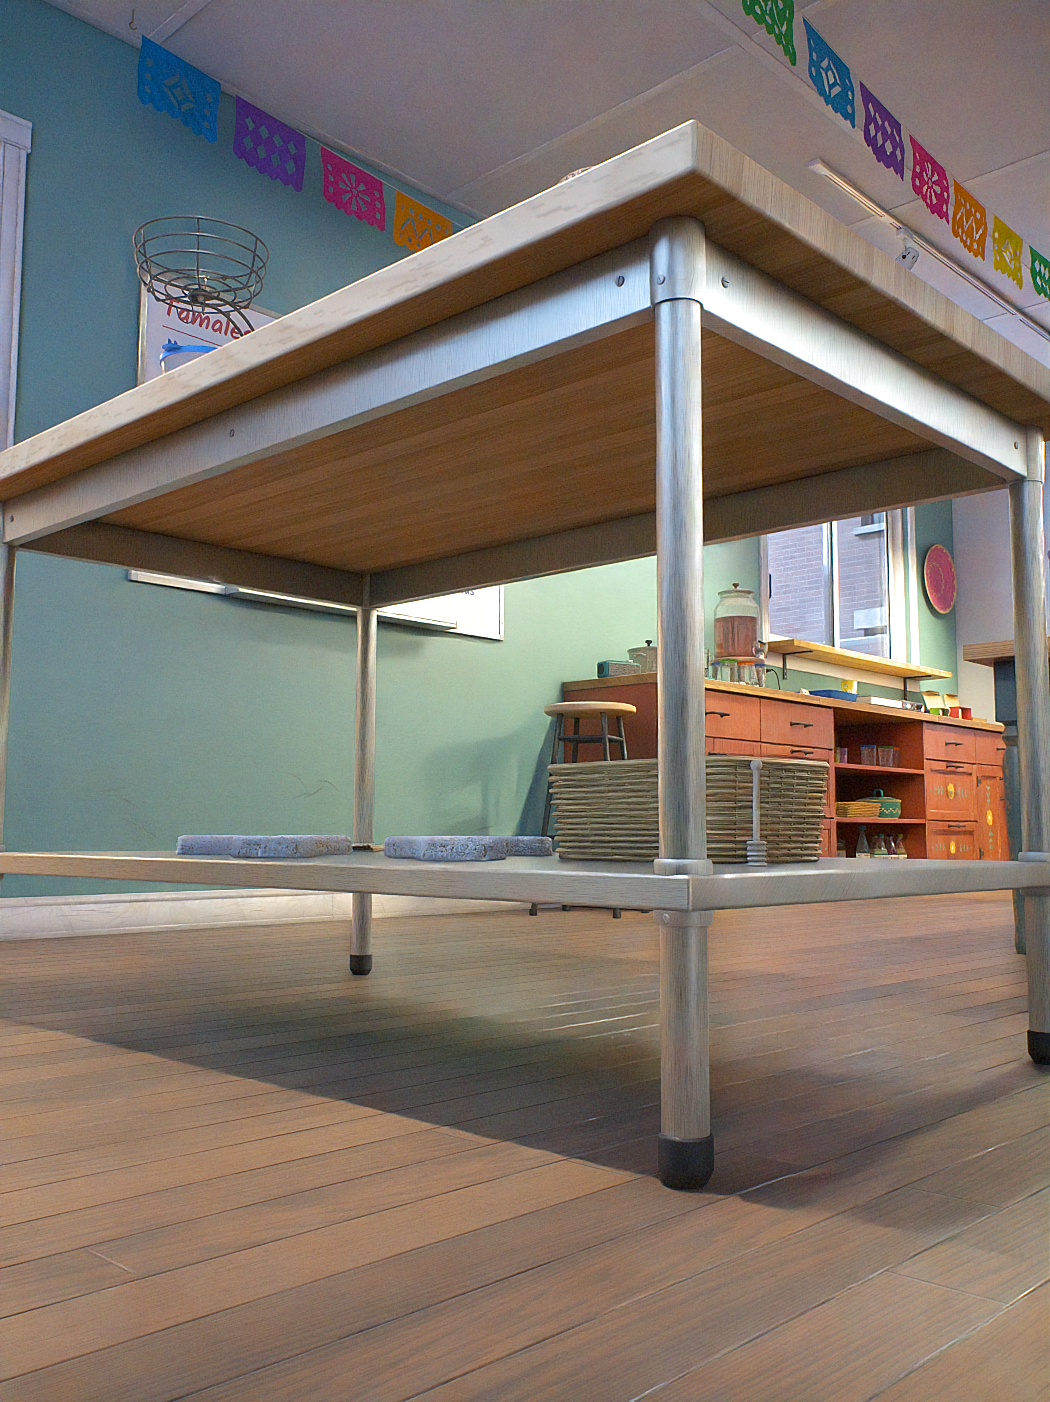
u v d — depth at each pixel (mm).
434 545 2303
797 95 3948
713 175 1016
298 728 3974
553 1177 1026
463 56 3756
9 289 3370
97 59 3626
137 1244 857
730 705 4903
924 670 6772
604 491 1935
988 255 5029
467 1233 885
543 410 1566
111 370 3587
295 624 3994
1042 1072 1494
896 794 6170
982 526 7496
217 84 3738
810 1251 848
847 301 1244
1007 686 3034
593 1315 734
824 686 6380
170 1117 1237
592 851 1502
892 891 1245
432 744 4388
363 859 1535
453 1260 827
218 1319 726
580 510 2049
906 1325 722
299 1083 1406
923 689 7189
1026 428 1617
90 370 3539
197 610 3736
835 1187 1002
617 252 1127
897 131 3657
